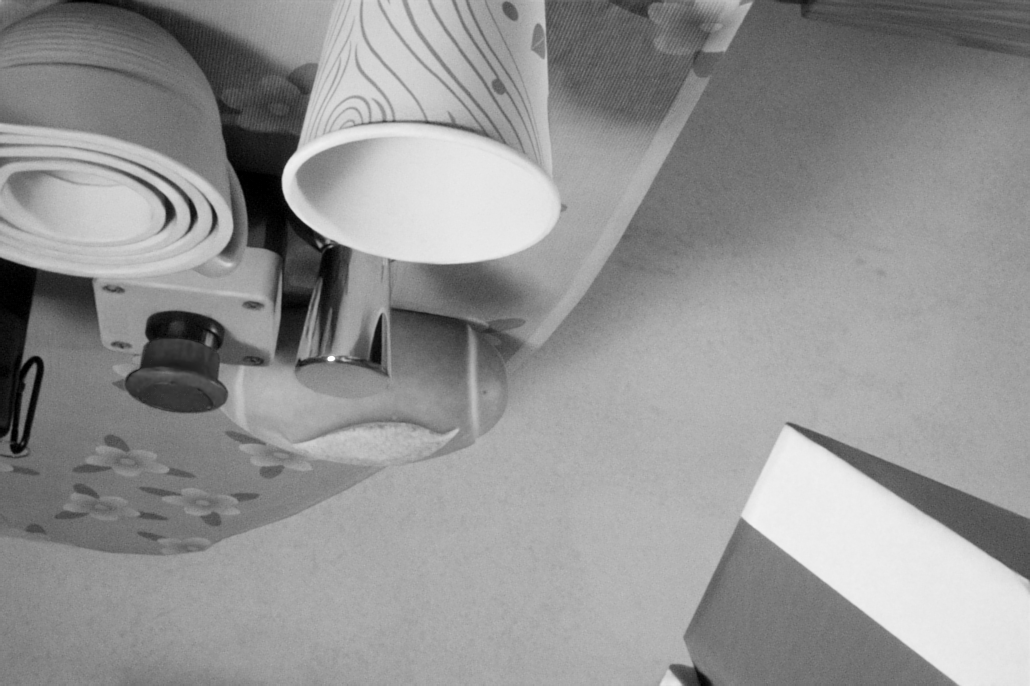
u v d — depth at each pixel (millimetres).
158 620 1309
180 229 742
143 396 841
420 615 1344
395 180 663
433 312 952
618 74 760
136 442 1124
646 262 1472
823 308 1487
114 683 1290
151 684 1294
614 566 1382
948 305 1508
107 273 774
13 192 739
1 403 851
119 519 1238
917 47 1587
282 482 1163
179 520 1232
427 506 1372
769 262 1492
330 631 1328
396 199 661
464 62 603
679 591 1385
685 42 738
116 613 1306
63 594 1304
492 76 605
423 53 602
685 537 1400
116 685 1289
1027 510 1458
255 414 944
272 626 1322
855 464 60
